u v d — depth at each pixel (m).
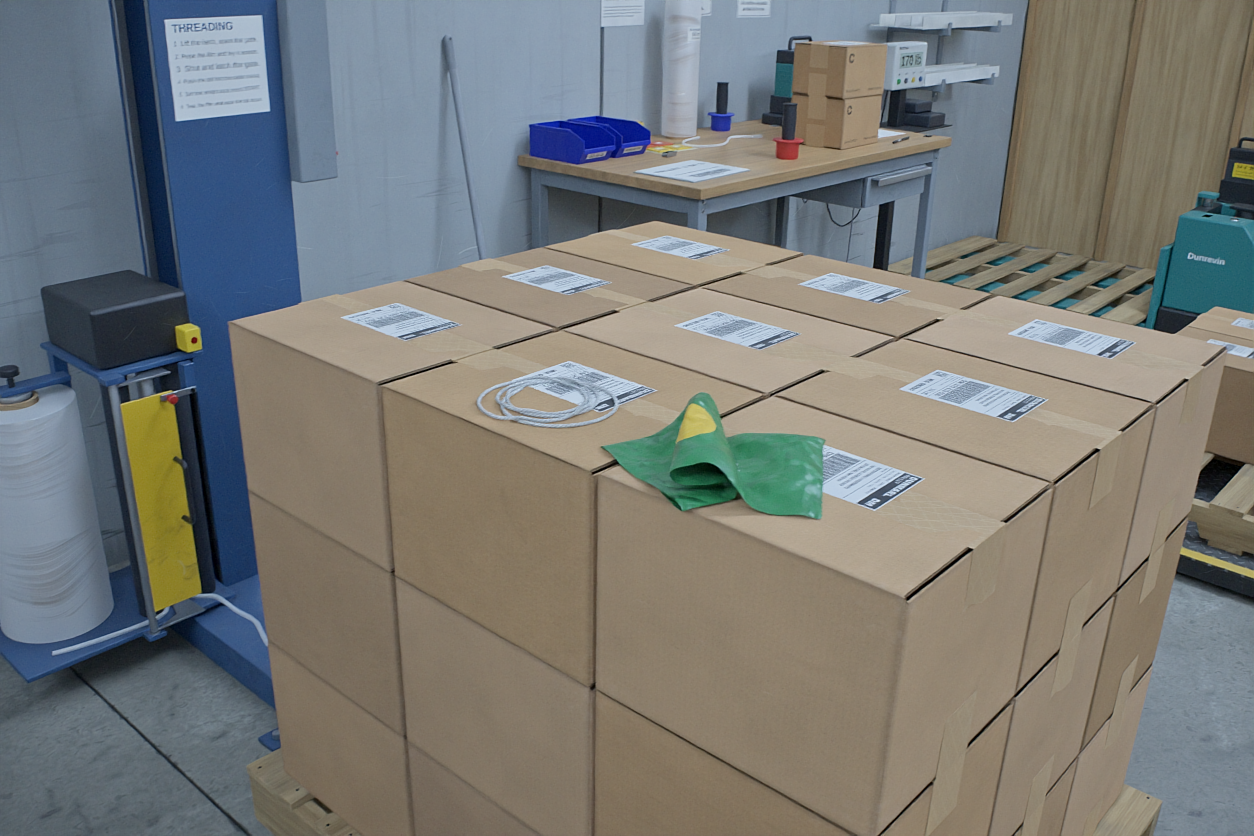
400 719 1.608
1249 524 2.926
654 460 1.203
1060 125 6.147
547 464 1.224
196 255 2.420
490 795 1.497
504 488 1.288
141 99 2.408
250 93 2.409
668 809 1.255
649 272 1.911
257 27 2.378
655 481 1.150
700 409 1.208
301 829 1.875
